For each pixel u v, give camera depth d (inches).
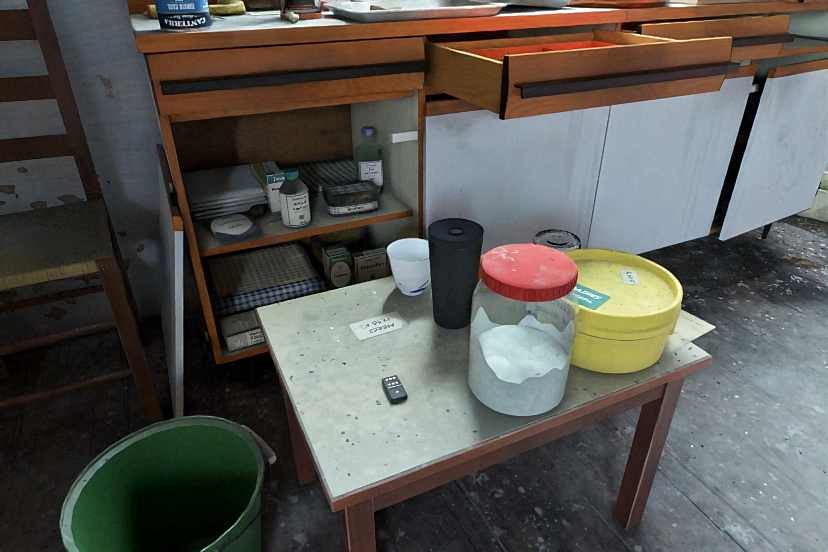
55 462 47.94
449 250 32.73
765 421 51.71
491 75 38.22
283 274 60.06
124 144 57.30
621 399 31.50
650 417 36.70
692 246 82.87
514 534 41.72
